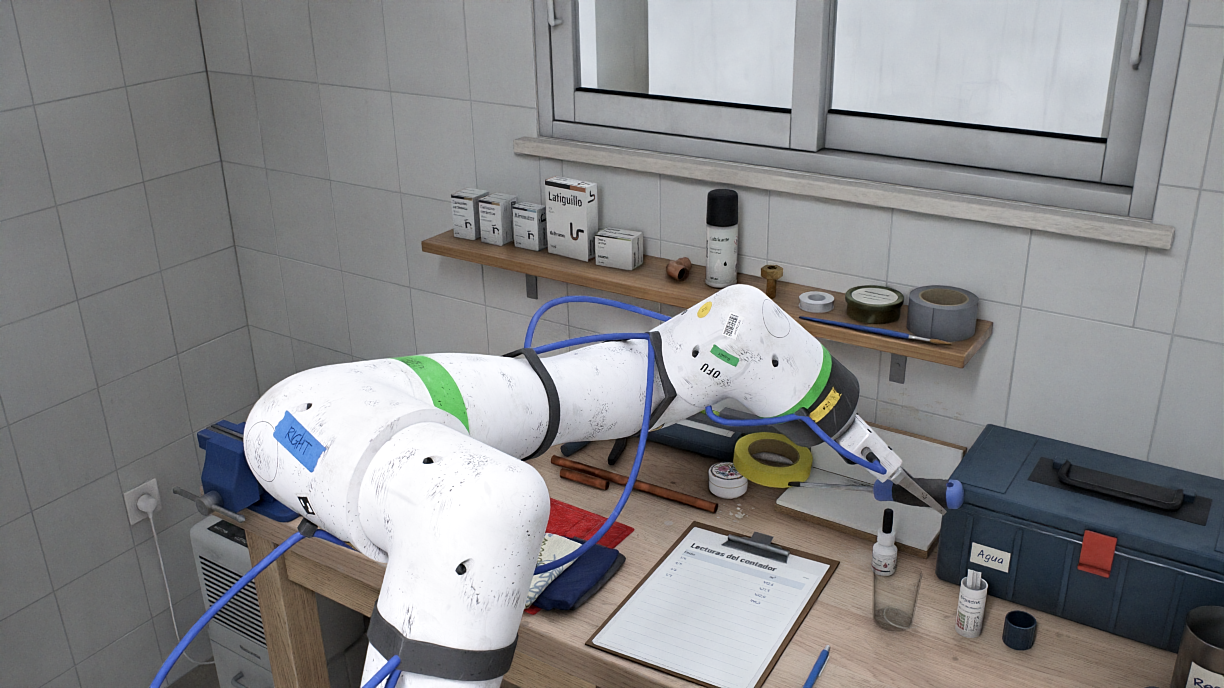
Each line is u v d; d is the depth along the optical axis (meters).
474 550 0.743
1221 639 1.274
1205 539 1.302
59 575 2.313
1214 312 1.408
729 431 1.794
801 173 1.669
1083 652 1.349
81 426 2.287
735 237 1.701
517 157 1.967
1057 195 1.472
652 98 1.785
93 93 2.160
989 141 1.531
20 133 2.052
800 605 1.445
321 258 2.369
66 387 2.240
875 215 1.625
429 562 0.746
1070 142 1.471
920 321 1.526
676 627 1.408
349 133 2.186
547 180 1.848
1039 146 1.495
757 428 1.825
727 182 1.705
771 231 1.732
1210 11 1.294
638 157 1.783
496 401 0.972
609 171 1.866
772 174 1.665
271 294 2.513
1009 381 1.598
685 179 1.787
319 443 0.817
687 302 1.697
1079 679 1.305
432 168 2.093
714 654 1.358
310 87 2.203
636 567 1.539
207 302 2.495
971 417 1.652
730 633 1.395
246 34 2.257
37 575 2.269
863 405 1.749
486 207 1.929
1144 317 1.460
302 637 1.892
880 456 1.174
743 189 1.734
